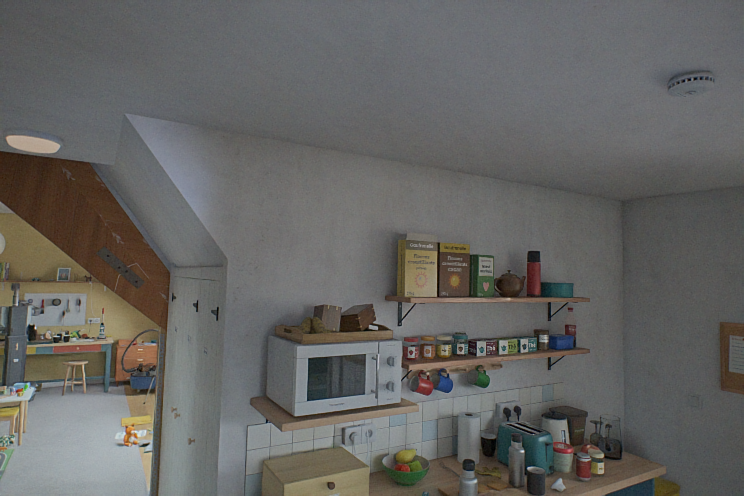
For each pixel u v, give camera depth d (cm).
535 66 128.9
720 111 158.3
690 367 292.2
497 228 272.6
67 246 308.5
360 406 177.6
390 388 182.1
